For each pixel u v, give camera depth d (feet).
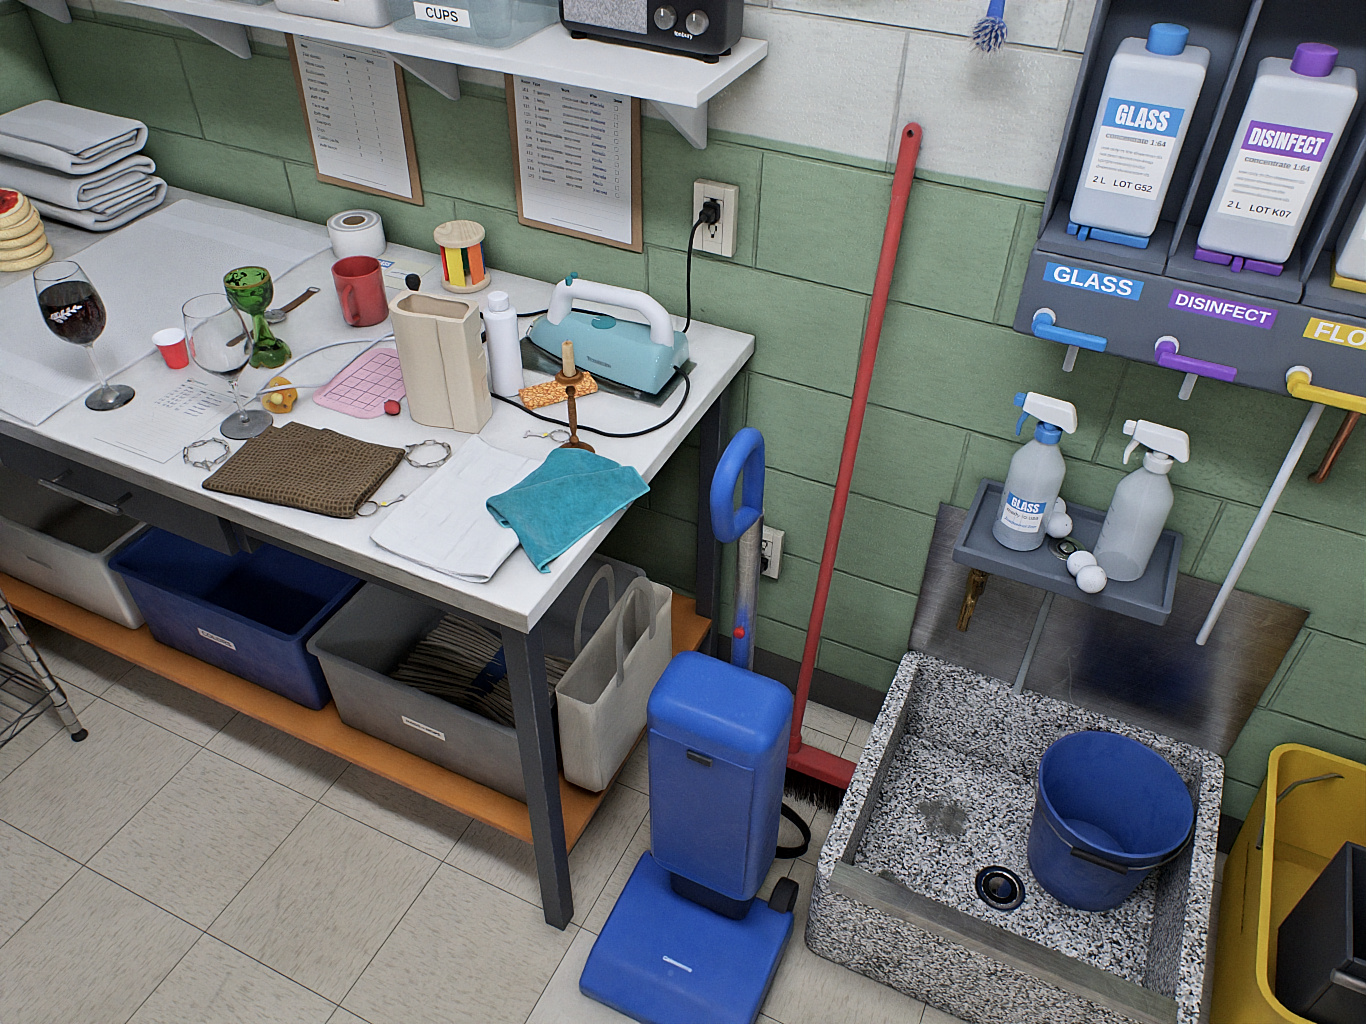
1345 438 4.682
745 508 4.341
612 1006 5.850
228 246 6.576
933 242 5.110
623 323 5.456
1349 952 4.390
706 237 5.577
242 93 6.490
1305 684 5.700
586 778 5.941
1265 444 4.992
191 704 7.474
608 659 6.194
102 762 7.090
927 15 4.505
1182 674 5.997
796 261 5.503
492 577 4.388
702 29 4.425
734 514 4.278
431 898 6.379
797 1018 5.865
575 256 6.120
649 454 5.042
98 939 6.154
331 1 4.899
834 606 6.930
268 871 6.499
